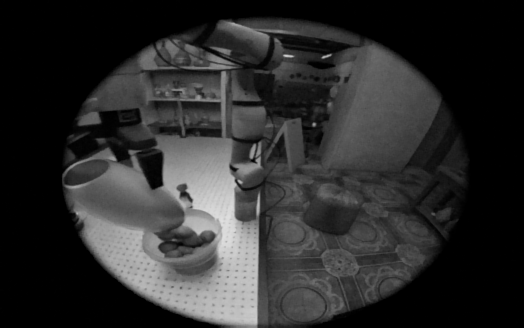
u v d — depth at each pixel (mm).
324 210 1504
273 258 1357
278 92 9894
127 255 506
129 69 165
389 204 2158
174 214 299
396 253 1440
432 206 1872
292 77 9307
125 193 220
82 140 144
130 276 438
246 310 399
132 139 194
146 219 263
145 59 1730
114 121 192
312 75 9229
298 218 1815
